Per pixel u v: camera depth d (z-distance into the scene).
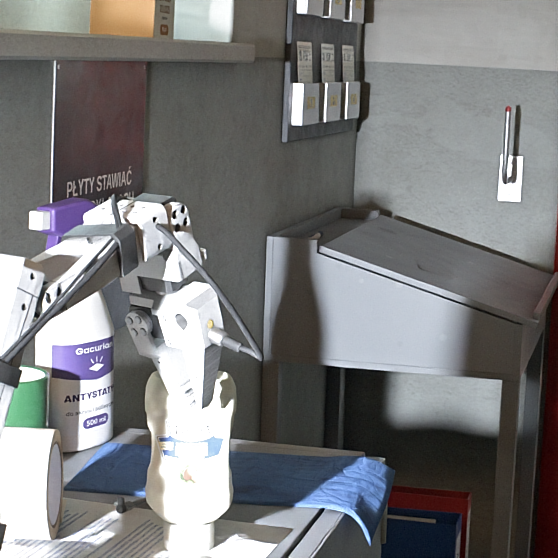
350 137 3.106
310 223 2.738
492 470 3.213
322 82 2.730
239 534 1.192
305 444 2.886
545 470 3.179
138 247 0.985
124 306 1.811
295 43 2.531
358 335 2.472
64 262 0.968
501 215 3.139
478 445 3.211
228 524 1.216
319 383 2.976
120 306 1.797
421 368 2.462
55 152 1.560
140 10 1.883
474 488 3.225
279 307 2.488
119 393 1.819
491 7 3.086
